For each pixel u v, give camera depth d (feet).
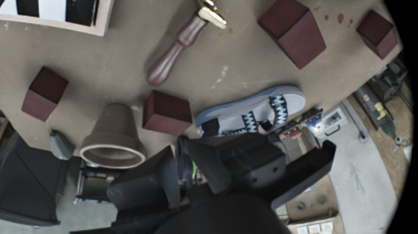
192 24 0.450
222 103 0.976
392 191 1.642
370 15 0.316
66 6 0.344
